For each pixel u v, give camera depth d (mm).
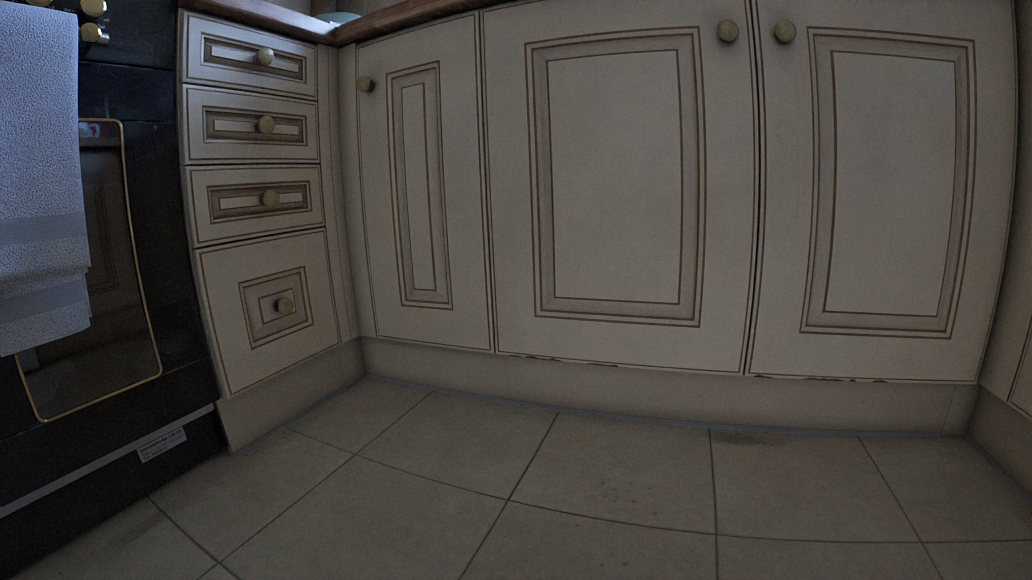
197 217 566
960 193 457
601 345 754
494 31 686
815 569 393
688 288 681
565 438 783
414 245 858
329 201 862
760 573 411
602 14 611
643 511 563
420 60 753
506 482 658
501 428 830
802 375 624
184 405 559
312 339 833
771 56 529
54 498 374
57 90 292
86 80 369
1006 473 418
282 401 813
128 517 473
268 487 613
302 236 794
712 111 589
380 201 865
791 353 623
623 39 616
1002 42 359
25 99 262
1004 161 403
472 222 794
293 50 704
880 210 516
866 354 569
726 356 670
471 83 727
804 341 611
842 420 657
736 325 652
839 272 565
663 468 662
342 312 923
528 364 889
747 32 534
